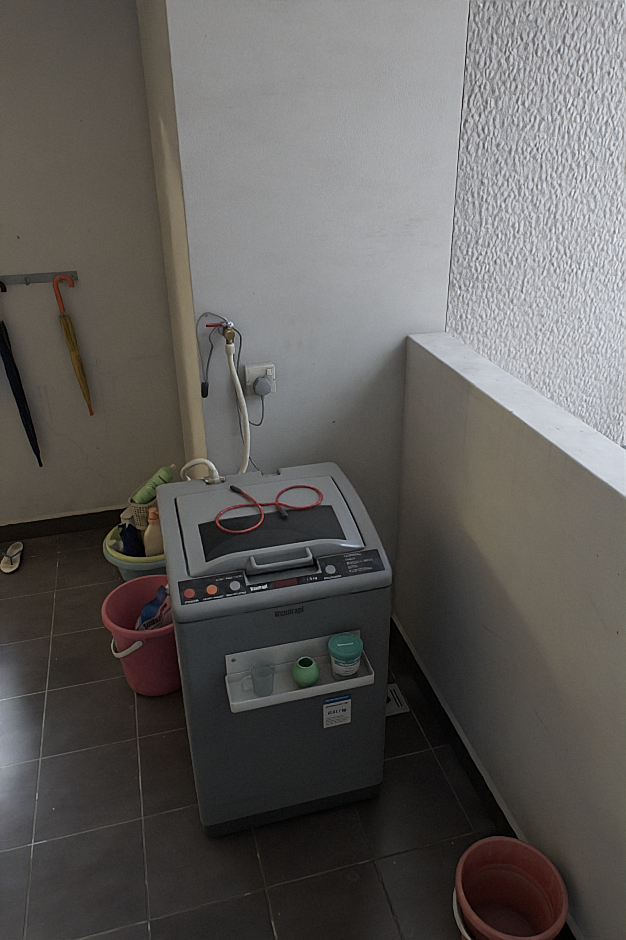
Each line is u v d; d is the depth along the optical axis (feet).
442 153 6.455
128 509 9.877
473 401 5.937
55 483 10.794
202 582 5.424
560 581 5.003
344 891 6.057
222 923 5.834
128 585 8.245
